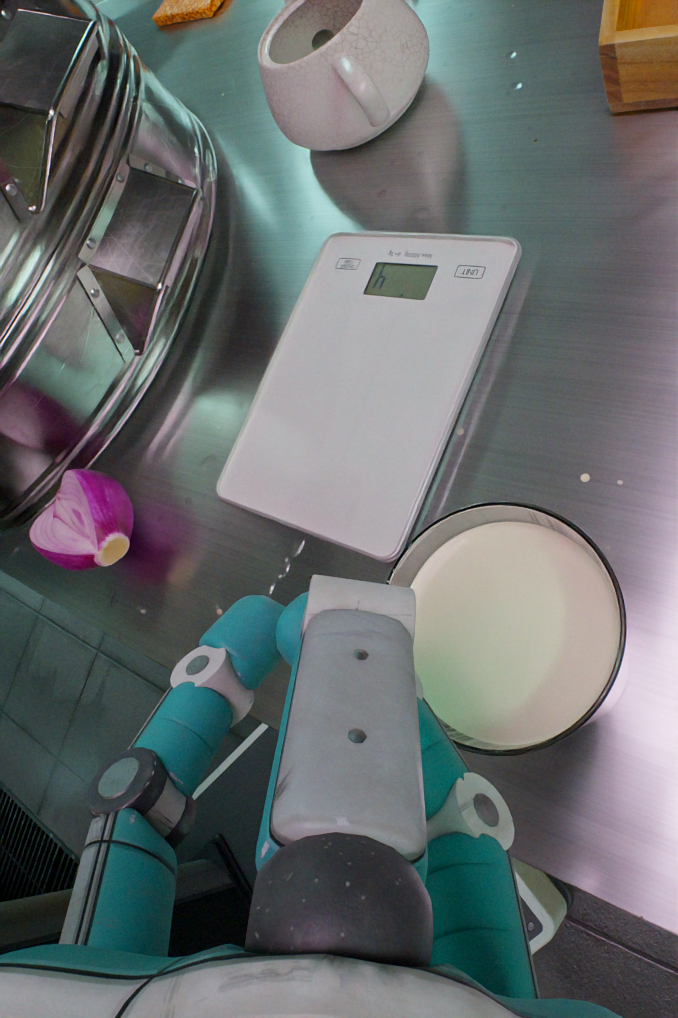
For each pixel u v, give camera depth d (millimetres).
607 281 321
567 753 266
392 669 82
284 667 348
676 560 267
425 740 131
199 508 417
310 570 359
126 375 444
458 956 100
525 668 172
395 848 60
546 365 324
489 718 173
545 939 701
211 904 833
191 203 409
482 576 186
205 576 396
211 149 510
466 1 442
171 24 683
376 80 386
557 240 342
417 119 426
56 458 448
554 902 753
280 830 61
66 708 1560
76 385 422
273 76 398
